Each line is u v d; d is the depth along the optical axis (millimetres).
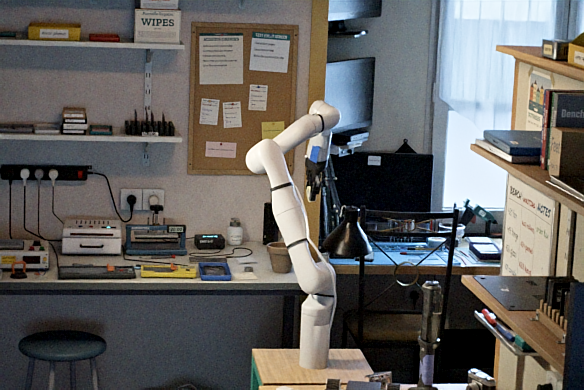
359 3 6276
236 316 5872
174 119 5690
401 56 6553
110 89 5631
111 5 5574
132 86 5642
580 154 3218
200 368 5888
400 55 6551
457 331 6823
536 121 3992
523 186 4060
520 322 3359
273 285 5164
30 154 5629
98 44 5346
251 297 5867
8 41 5294
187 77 5668
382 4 6498
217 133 5715
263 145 4560
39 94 5593
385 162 6509
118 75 5626
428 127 6623
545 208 3871
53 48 5570
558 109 3275
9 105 5583
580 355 1638
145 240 5759
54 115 5616
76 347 5241
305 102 5757
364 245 5731
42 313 5748
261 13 5668
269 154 4555
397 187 6535
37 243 5253
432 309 4116
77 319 5774
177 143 5709
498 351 4315
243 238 5818
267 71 5701
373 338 6073
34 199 5663
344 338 6426
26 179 5580
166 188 5734
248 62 5683
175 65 5653
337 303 6716
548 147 3347
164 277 5167
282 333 5866
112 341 5812
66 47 5577
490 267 6133
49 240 5662
